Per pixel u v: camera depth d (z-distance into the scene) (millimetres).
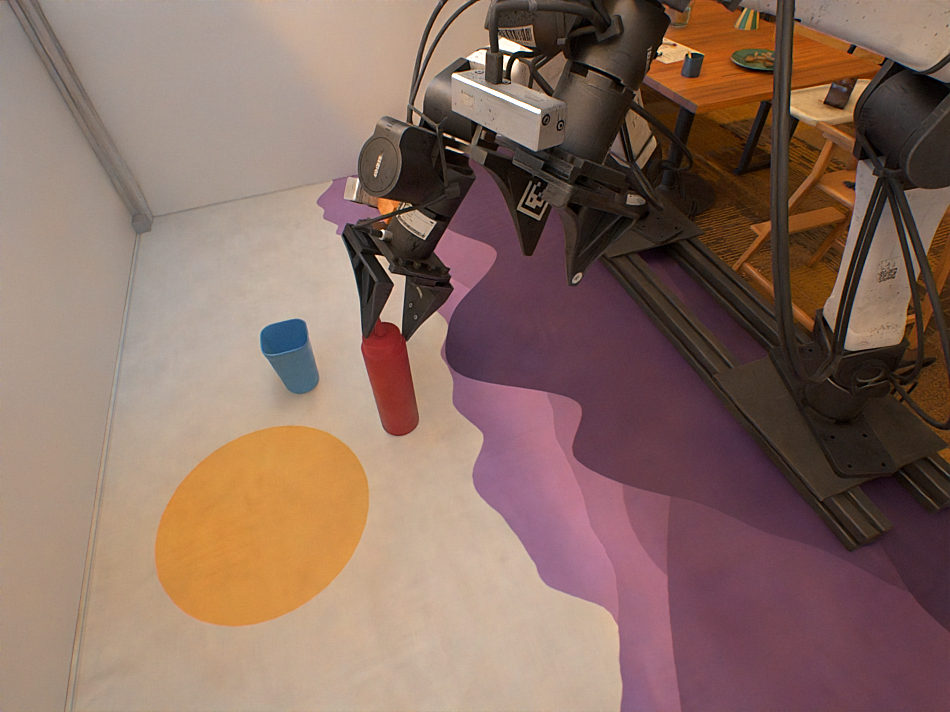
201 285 945
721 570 574
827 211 2092
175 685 515
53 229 740
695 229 934
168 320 884
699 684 501
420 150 478
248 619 556
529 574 579
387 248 548
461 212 1080
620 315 856
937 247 2410
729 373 705
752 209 2669
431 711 494
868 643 519
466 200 1111
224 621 555
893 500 622
